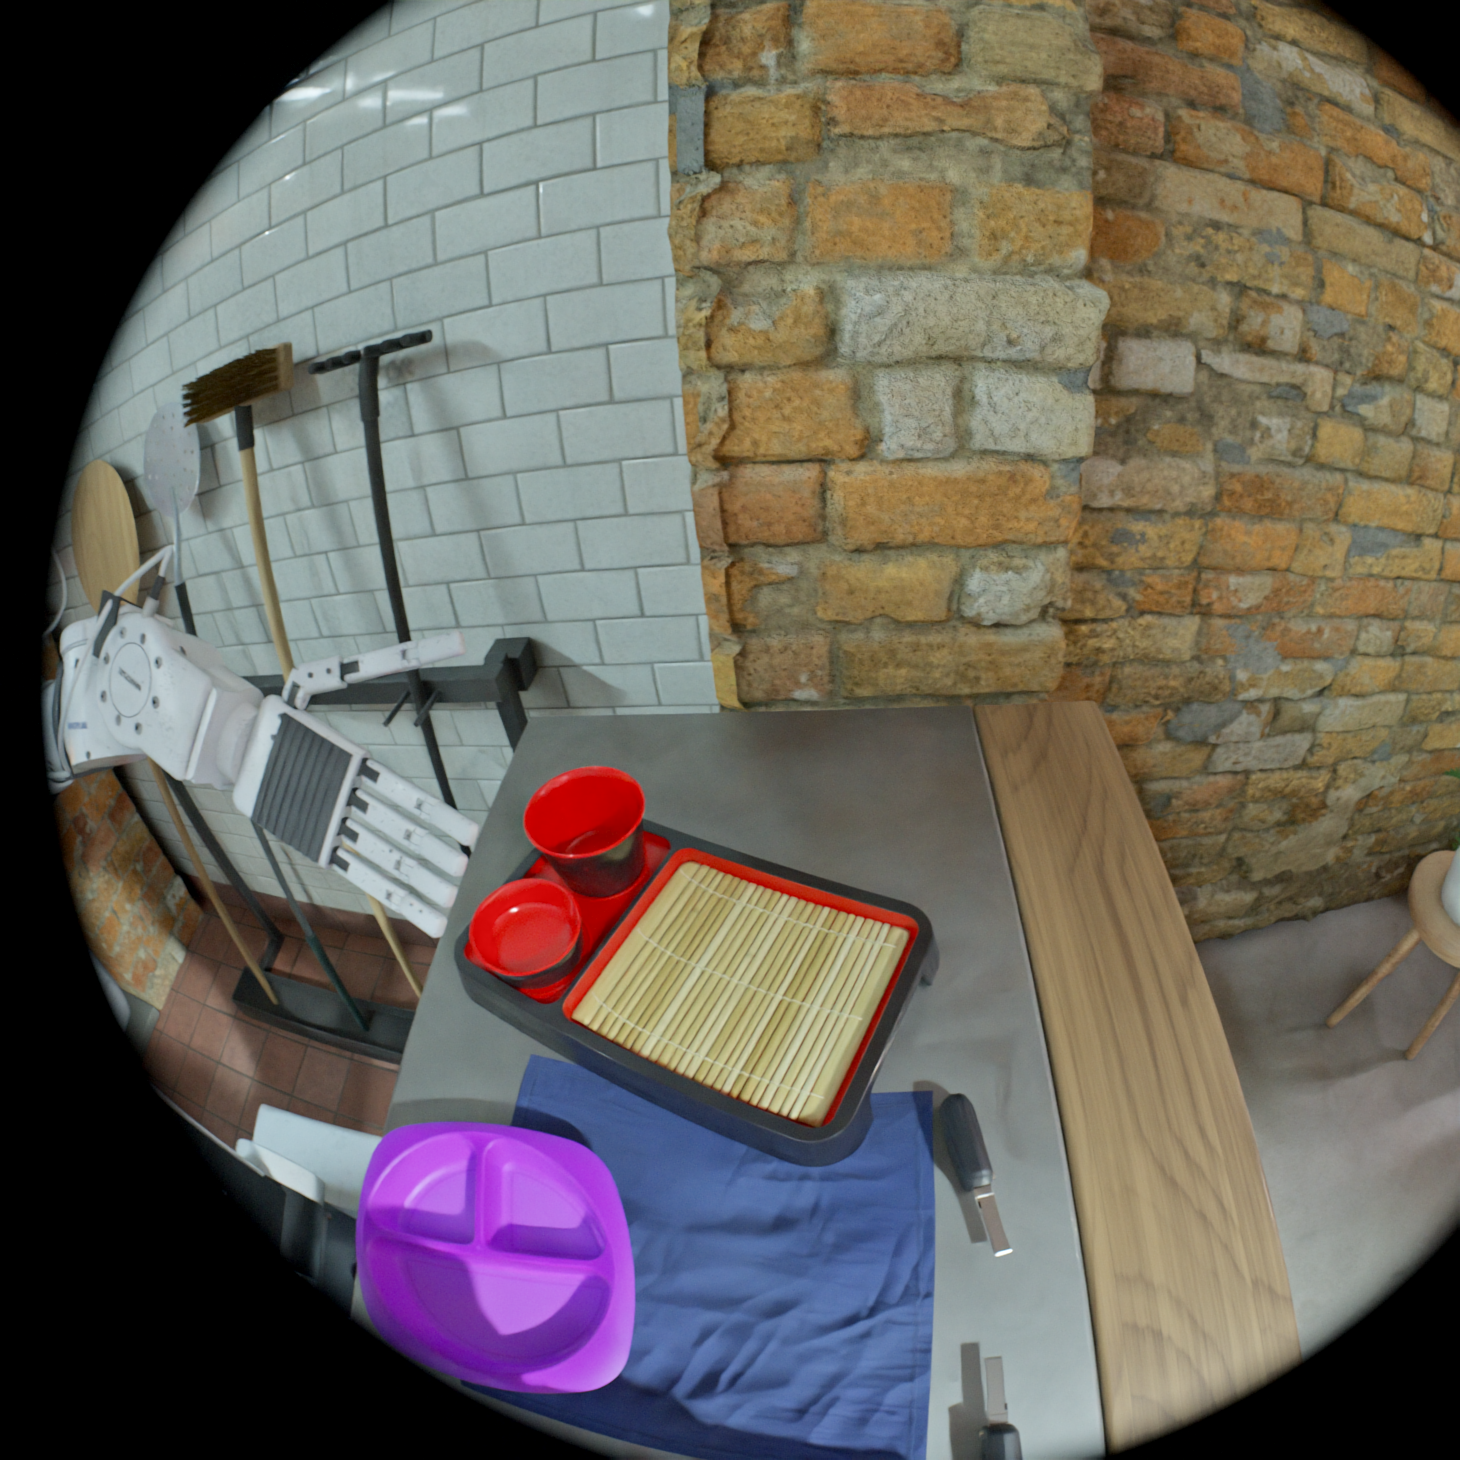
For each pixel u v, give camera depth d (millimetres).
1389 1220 830
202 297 646
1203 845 1366
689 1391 234
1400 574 1027
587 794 542
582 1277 286
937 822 605
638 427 871
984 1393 235
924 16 393
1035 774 649
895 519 644
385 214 659
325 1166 701
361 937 1504
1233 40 559
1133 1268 292
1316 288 773
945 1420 221
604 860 479
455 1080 391
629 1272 278
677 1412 220
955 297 537
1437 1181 856
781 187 483
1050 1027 444
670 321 796
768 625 716
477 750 1156
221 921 1442
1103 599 1040
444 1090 383
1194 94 622
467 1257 271
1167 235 752
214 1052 1094
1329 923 1517
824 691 752
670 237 495
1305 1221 904
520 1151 337
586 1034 404
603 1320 247
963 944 505
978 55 415
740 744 688
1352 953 1428
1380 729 1235
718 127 446
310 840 339
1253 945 1503
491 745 1153
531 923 477
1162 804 1303
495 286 744
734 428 595
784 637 719
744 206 488
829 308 550
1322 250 737
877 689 749
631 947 478
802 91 434
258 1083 1073
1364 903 1547
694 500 627
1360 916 1515
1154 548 1005
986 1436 200
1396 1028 1222
